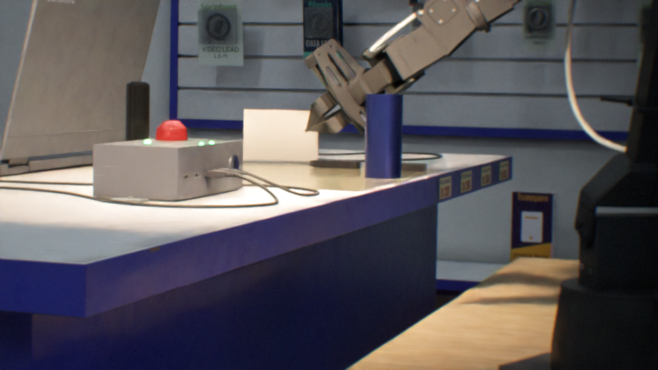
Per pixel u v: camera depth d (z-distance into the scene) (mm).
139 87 1818
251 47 3557
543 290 1778
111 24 1901
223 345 1491
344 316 1854
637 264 1227
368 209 1615
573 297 1223
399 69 1830
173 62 3631
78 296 1018
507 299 1706
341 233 1531
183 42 3621
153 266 1114
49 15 1750
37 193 1549
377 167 1792
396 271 2064
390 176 1788
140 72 2020
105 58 1913
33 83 1761
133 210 1386
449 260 3427
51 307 1026
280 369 1647
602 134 3265
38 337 1145
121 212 1366
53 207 1404
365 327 1938
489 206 3387
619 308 1191
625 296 1190
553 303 1681
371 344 1965
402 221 2084
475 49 3360
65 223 1267
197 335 1430
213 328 1466
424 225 2194
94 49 1878
